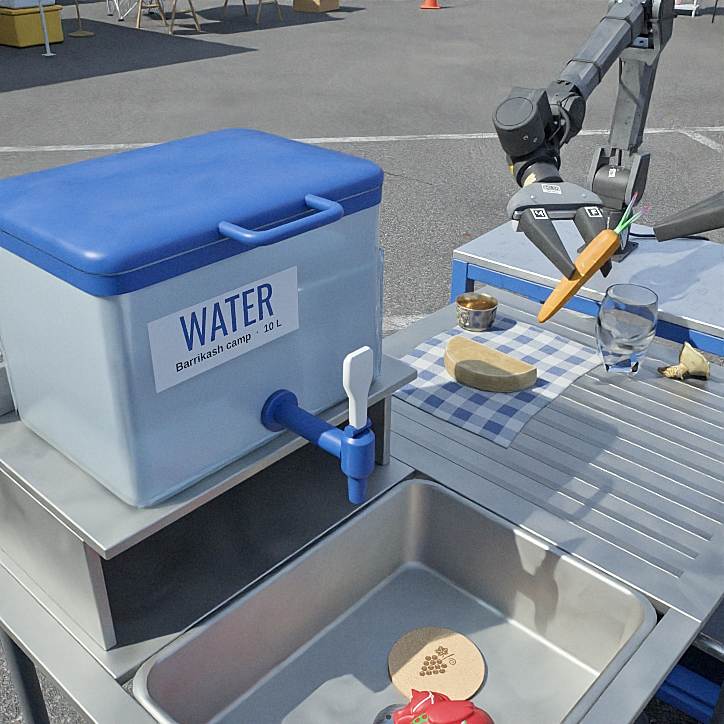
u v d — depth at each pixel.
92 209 0.626
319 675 0.851
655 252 1.473
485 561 0.912
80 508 0.674
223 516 0.879
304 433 0.709
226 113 6.142
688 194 4.579
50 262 0.602
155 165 0.728
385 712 0.811
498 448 0.992
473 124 5.923
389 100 6.581
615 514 0.888
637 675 0.705
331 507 0.894
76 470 0.718
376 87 7.017
